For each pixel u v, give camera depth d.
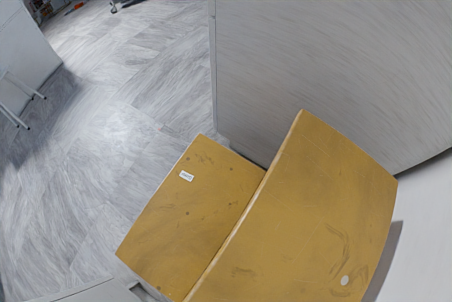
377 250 0.143
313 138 0.187
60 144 0.753
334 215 0.160
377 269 0.207
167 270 0.363
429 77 0.093
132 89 0.846
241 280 0.143
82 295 0.290
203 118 0.775
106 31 1.126
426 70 0.091
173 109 0.794
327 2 0.127
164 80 0.858
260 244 0.153
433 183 0.154
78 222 0.627
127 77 0.880
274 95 0.339
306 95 0.288
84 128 0.777
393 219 0.234
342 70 0.199
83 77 0.917
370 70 0.165
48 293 0.492
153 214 0.404
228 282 0.143
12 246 0.545
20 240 0.567
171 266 0.366
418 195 0.187
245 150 0.668
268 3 0.174
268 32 0.221
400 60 0.117
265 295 0.137
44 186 0.676
